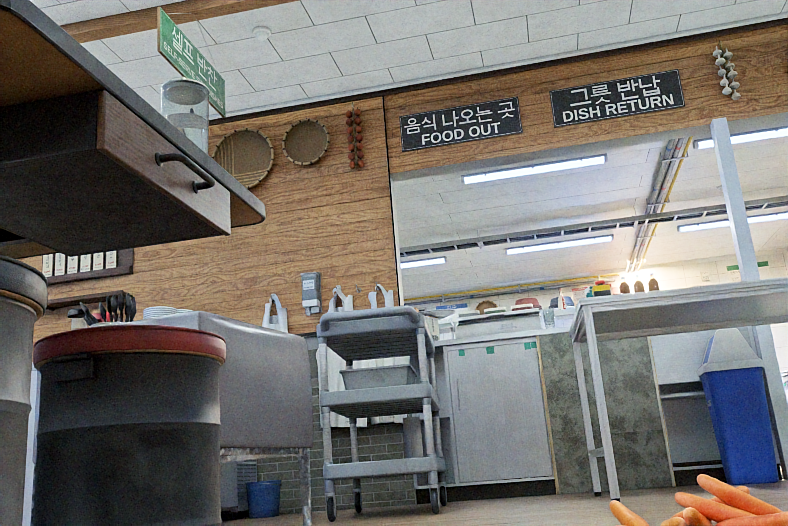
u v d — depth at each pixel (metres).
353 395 3.336
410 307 3.344
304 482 2.877
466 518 2.755
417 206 7.174
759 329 4.265
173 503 1.250
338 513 4.082
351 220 4.989
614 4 4.425
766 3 4.545
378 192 4.998
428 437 3.265
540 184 6.865
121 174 1.081
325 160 5.139
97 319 3.740
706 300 3.099
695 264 9.939
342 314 3.361
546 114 4.924
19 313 0.908
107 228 1.291
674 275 9.959
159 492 1.240
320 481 4.639
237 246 5.117
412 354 4.112
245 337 2.617
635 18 4.584
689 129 4.736
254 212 1.522
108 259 5.267
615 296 3.148
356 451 4.025
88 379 1.264
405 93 5.176
